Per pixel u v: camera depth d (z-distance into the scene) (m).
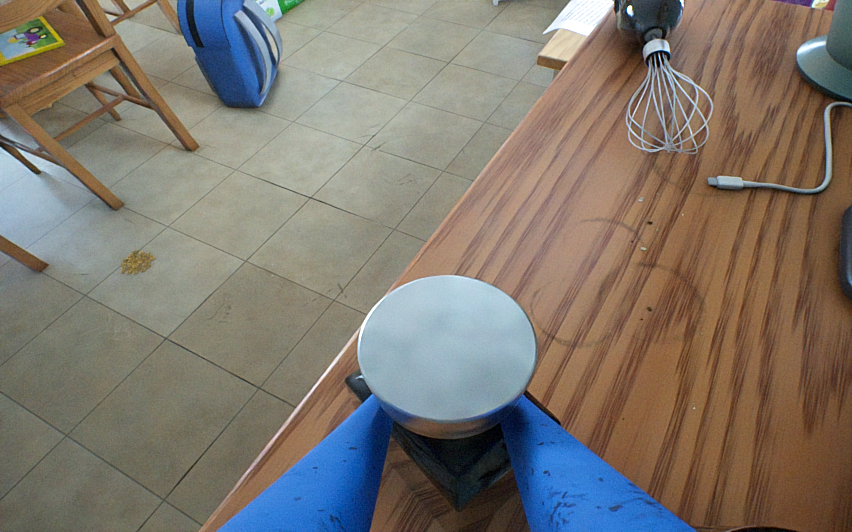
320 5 2.228
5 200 1.544
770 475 0.246
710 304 0.305
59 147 1.299
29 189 1.570
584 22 0.798
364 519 0.089
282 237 1.418
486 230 0.347
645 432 0.260
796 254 0.326
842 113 0.410
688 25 0.499
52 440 1.090
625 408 0.268
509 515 0.239
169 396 1.142
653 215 0.350
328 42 2.039
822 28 0.488
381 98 1.799
